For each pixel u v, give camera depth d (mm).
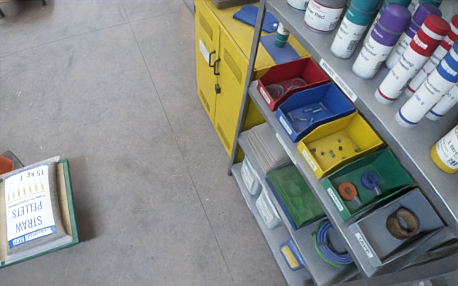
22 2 3607
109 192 2040
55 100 2542
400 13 527
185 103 2537
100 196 2021
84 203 1988
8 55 2931
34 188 1618
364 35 799
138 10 3400
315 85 1138
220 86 1800
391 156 941
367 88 670
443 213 509
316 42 768
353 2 610
